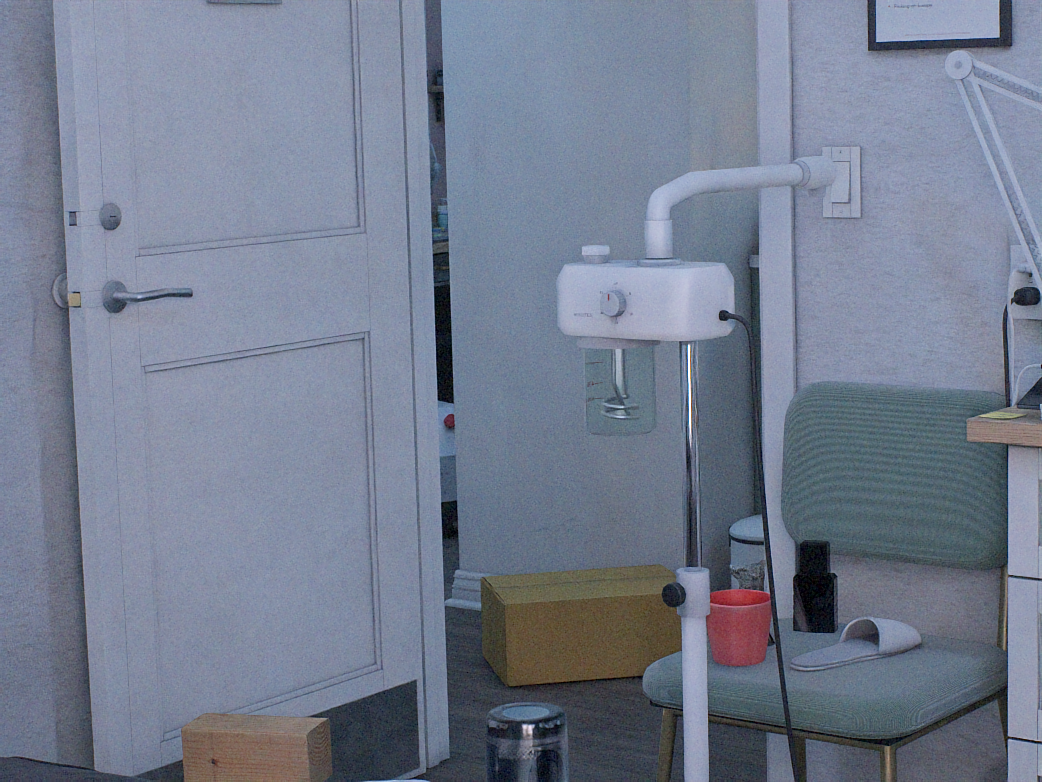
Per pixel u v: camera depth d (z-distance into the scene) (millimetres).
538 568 5796
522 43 5628
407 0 4351
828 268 3795
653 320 3057
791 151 3803
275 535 4107
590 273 3118
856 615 3843
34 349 3859
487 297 5791
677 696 3407
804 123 3790
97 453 3742
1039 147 3540
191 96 3880
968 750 3743
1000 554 3524
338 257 4186
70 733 3970
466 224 5804
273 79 4037
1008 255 3594
